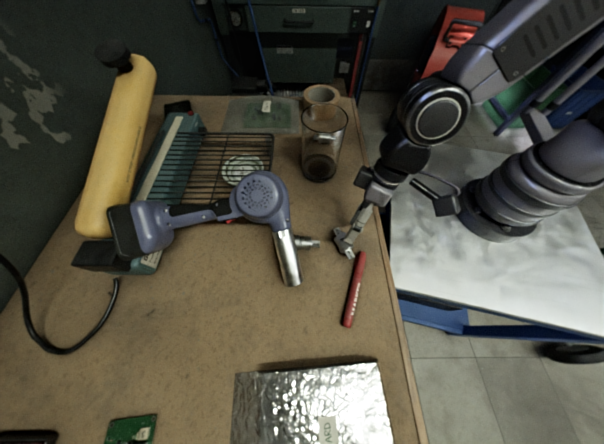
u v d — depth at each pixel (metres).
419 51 1.855
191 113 0.504
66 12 0.435
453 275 0.536
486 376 0.987
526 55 0.166
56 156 0.418
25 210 0.371
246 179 0.288
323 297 0.358
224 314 0.343
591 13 0.147
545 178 0.430
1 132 0.341
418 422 0.281
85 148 0.474
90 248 0.301
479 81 0.182
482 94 0.188
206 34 1.070
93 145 0.492
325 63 1.461
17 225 0.361
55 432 0.270
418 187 0.261
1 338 0.321
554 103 0.540
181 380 0.299
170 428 0.274
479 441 0.876
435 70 1.406
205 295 0.357
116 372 0.302
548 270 0.546
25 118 0.371
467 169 0.720
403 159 0.239
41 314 0.338
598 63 0.460
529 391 0.961
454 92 0.187
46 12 0.401
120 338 0.324
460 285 0.524
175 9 0.808
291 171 0.500
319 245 0.388
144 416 0.277
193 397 0.290
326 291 0.363
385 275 0.379
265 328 0.333
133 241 0.283
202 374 0.303
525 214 0.491
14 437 0.259
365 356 0.317
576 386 0.973
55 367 0.304
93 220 0.283
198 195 0.461
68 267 0.377
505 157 0.752
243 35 1.719
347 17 1.141
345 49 1.523
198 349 0.318
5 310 0.341
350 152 0.535
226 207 0.309
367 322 0.340
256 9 1.110
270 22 1.157
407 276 0.533
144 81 0.359
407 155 0.235
